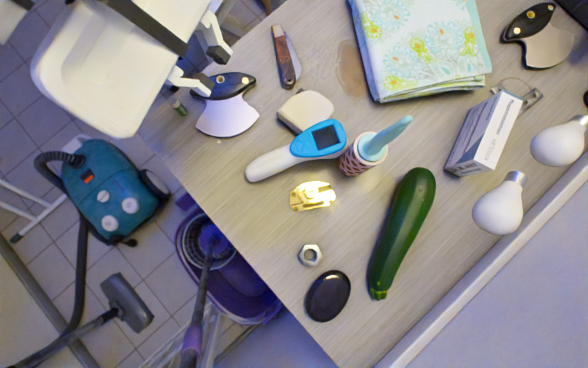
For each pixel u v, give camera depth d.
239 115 0.458
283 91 0.475
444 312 0.399
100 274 1.300
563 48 0.465
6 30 0.157
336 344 0.423
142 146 1.375
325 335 0.425
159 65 0.231
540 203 0.433
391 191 0.450
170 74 0.246
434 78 0.425
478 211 0.411
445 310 0.400
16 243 1.325
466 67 0.427
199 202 0.453
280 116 0.447
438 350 0.373
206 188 0.456
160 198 1.243
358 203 0.449
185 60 1.428
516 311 0.333
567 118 0.461
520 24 0.461
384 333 0.424
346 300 0.417
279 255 0.441
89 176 1.122
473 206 0.427
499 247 0.422
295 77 0.464
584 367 0.236
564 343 0.265
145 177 1.186
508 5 0.489
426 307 0.427
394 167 0.455
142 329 1.233
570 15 0.485
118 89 0.215
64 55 0.181
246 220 0.448
